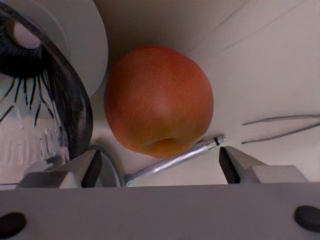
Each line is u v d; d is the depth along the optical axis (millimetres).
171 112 135
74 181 81
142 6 166
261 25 181
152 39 183
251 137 266
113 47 185
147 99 135
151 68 139
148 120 137
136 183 313
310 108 241
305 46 195
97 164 106
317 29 185
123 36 180
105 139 254
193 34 182
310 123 256
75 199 58
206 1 167
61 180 76
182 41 185
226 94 223
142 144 151
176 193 59
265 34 186
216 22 177
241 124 251
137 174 287
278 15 176
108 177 273
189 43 187
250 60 200
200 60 197
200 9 170
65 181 76
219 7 170
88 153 106
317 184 60
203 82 150
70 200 58
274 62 203
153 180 311
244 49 193
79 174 88
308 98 232
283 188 59
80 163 94
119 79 145
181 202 56
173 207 54
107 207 55
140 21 173
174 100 135
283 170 76
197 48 190
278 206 53
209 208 54
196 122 145
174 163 269
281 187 59
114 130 161
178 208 54
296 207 53
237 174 90
